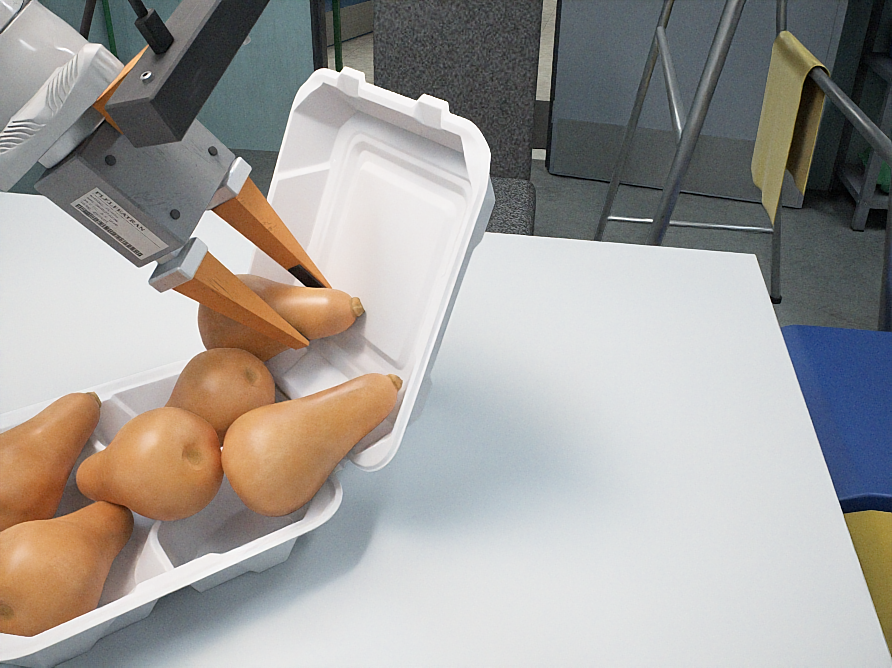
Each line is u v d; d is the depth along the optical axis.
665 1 2.155
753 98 3.048
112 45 3.444
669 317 0.824
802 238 2.916
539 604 0.501
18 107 0.449
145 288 0.868
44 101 0.420
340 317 0.582
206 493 0.492
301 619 0.489
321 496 0.521
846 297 2.515
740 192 3.212
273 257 0.596
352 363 0.599
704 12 2.987
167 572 0.463
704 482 0.602
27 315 0.814
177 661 0.462
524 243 0.982
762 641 0.478
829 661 0.467
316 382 0.598
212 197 0.524
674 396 0.700
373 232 0.592
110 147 0.476
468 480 0.601
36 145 0.424
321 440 0.501
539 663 0.463
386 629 0.483
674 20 3.038
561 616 0.493
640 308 0.840
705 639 0.479
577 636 0.480
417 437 0.646
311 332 0.588
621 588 0.512
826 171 3.326
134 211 0.485
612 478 0.605
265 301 0.589
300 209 0.643
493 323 0.809
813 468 0.617
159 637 0.476
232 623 0.486
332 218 0.634
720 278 0.903
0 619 0.435
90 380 0.712
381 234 0.585
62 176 0.475
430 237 0.545
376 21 1.893
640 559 0.534
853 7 3.039
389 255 0.576
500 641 0.476
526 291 0.871
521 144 1.950
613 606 0.500
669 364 0.745
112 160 0.473
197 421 0.501
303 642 0.474
